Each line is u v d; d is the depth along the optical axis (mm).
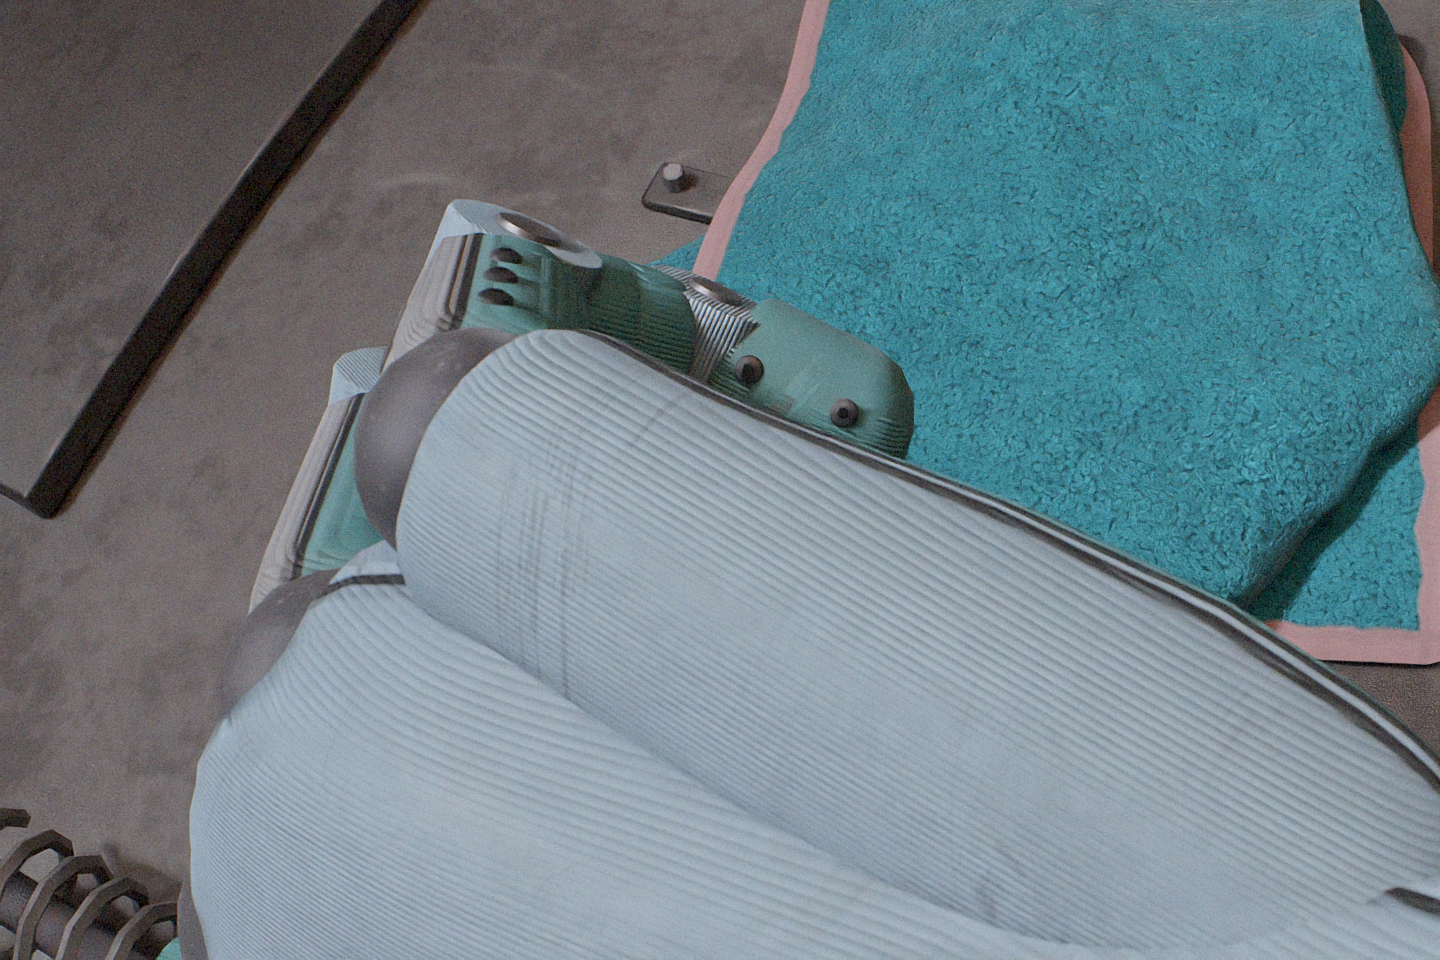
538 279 104
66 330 254
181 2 278
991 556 81
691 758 81
